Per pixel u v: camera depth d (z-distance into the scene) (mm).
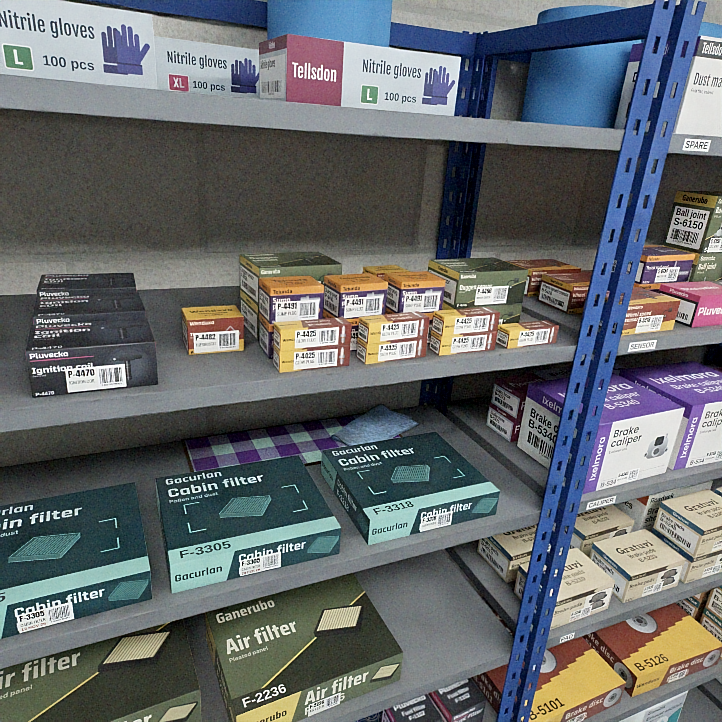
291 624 1121
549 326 921
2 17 565
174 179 1028
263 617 1132
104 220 1007
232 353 805
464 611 1274
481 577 1374
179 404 696
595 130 799
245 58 857
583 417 1012
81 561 796
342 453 1097
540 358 915
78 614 767
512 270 910
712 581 1424
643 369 1337
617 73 1057
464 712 1217
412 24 1099
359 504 955
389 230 1236
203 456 1141
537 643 1202
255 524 890
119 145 975
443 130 707
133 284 888
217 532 867
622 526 1481
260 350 823
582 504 1099
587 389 998
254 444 1195
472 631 1225
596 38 885
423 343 833
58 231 984
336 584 1225
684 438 1197
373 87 733
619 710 1489
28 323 858
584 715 1446
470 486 1025
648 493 1175
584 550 1445
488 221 1329
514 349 899
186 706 908
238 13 963
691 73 929
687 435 1197
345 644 1087
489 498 1015
